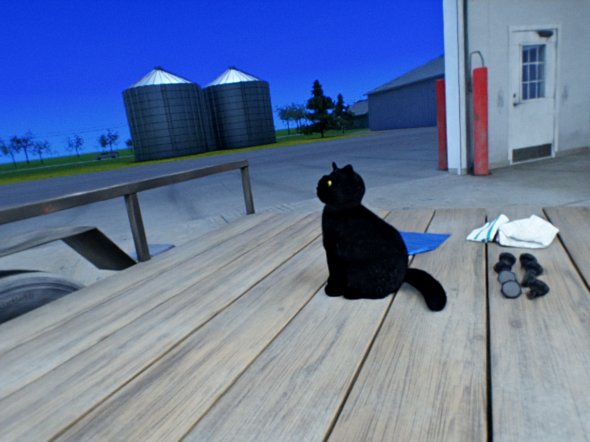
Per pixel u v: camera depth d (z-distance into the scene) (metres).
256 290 1.049
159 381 0.691
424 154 10.207
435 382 0.595
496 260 1.046
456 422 0.513
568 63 6.426
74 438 0.576
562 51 6.340
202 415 0.596
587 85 6.650
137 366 0.745
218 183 9.478
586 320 0.712
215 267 1.285
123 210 6.905
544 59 6.293
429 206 4.212
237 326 0.859
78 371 0.754
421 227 1.447
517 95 6.204
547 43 6.211
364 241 0.882
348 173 0.864
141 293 1.133
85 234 1.386
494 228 1.180
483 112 5.571
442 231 1.361
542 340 0.669
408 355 0.671
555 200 3.791
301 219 1.845
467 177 5.762
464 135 5.966
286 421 0.554
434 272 1.013
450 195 4.643
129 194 1.399
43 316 1.056
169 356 0.770
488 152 6.207
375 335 0.767
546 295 0.822
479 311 0.788
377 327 0.782
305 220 1.799
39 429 0.602
